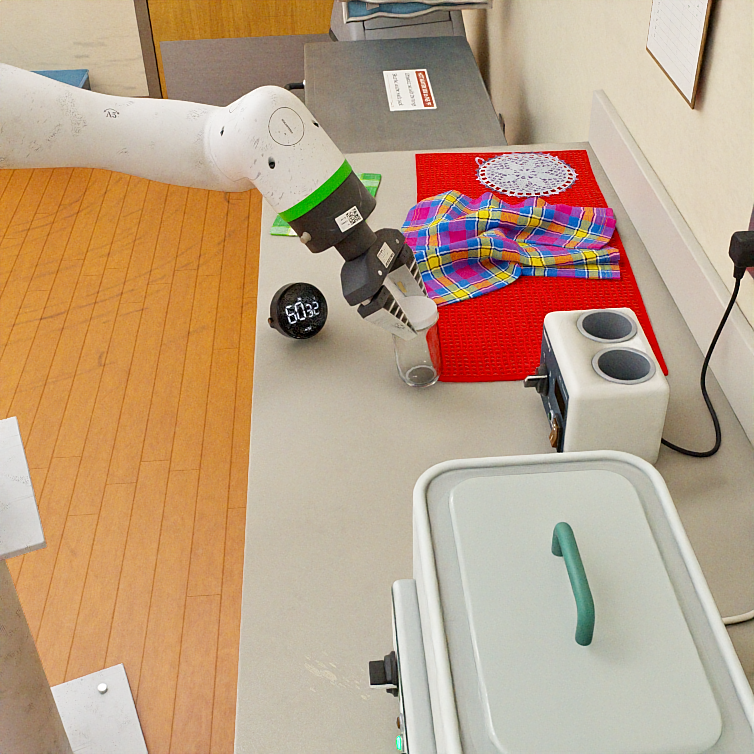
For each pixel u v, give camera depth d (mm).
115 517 2441
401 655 880
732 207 1303
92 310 3156
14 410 2776
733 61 1273
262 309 1503
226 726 1981
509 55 2785
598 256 1551
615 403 1133
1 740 1674
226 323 3079
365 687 980
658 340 1414
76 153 1206
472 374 1359
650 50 1538
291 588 1080
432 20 3039
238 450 2620
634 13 1660
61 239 3513
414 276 1312
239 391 2814
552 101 2294
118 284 3272
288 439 1270
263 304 1513
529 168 1826
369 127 2155
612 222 1615
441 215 1655
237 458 2596
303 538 1136
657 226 1544
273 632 1034
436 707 781
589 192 1756
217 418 2725
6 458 1528
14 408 2783
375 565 1102
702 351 1384
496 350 1401
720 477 1195
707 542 1115
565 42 2140
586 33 1967
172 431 2687
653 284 1527
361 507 1172
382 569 1097
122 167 1245
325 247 1219
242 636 1032
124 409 2766
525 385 1263
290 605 1061
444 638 791
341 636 1028
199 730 1976
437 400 1323
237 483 2523
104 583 2278
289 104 1166
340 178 1195
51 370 2916
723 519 1141
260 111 1150
